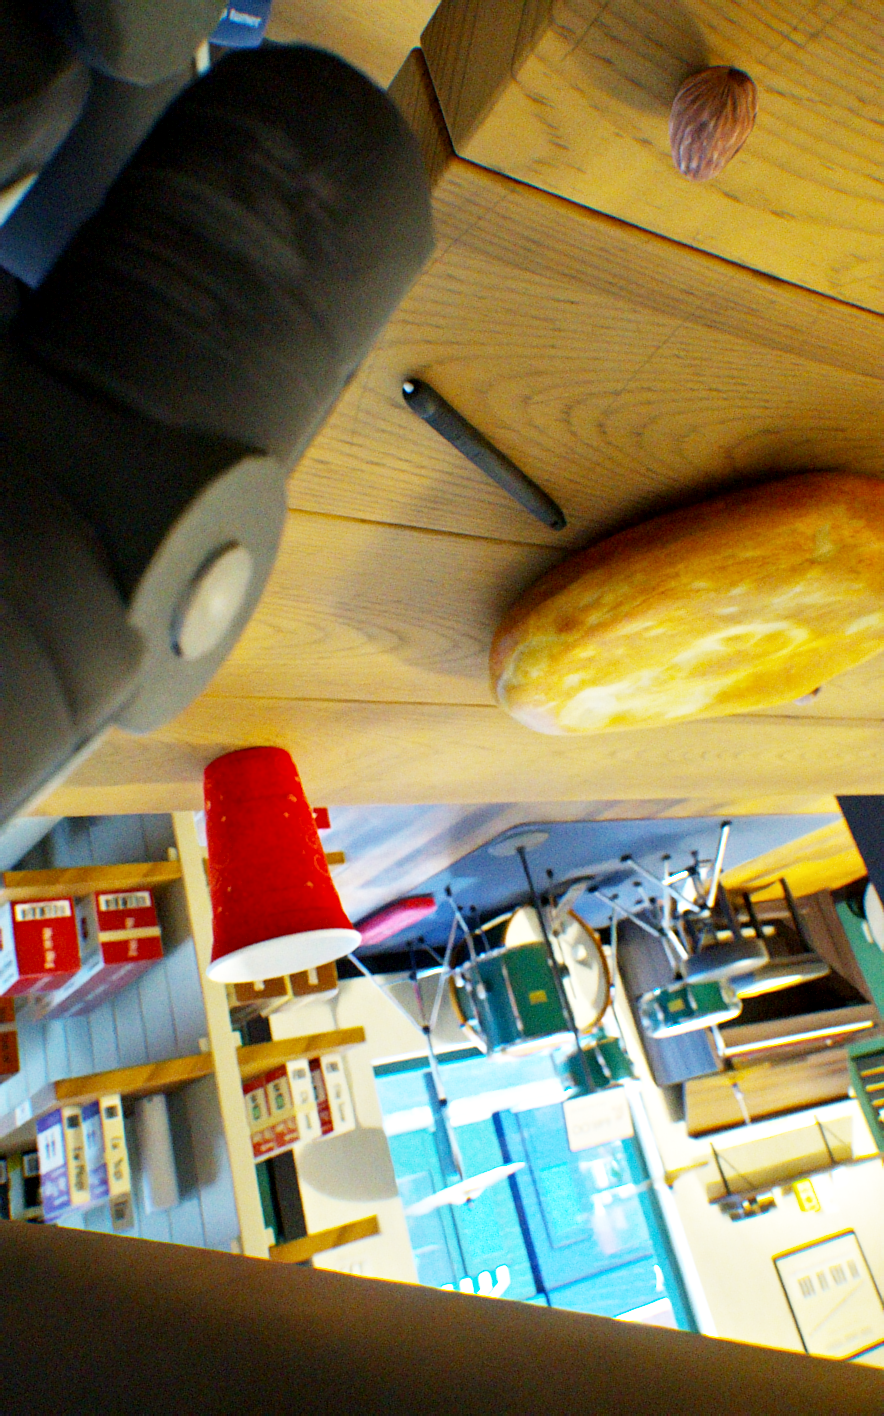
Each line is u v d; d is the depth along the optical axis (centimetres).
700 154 30.5
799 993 690.5
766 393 44.8
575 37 28.9
